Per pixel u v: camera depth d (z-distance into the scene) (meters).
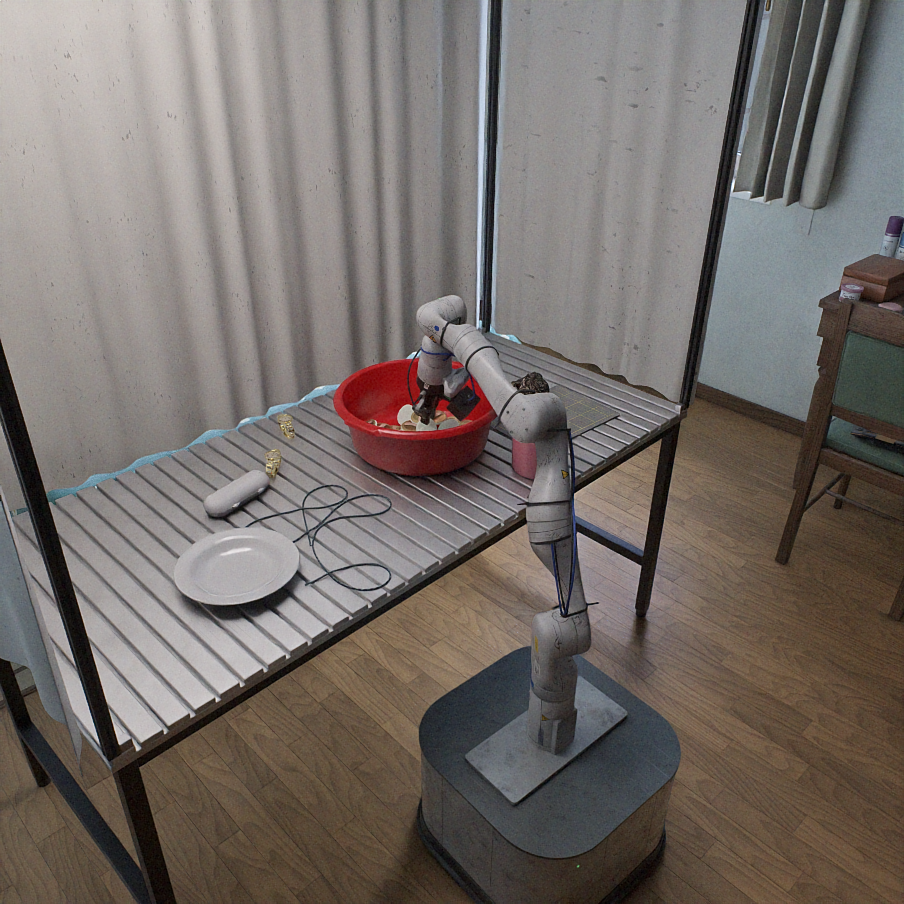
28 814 1.956
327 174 2.007
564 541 1.585
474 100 2.248
